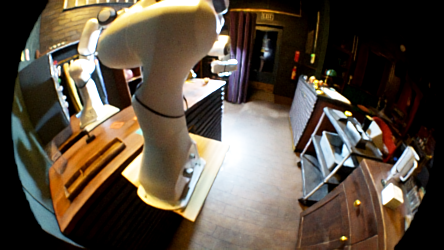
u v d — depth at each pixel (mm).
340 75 2361
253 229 776
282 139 1819
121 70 1284
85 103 415
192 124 749
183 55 145
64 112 321
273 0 2106
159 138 219
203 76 4176
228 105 2754
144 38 116
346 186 404
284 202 977
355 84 2202
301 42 2496
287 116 2456
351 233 186
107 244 169
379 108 1966
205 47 150
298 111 1716
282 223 792
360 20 1184
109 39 111
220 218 871
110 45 116
